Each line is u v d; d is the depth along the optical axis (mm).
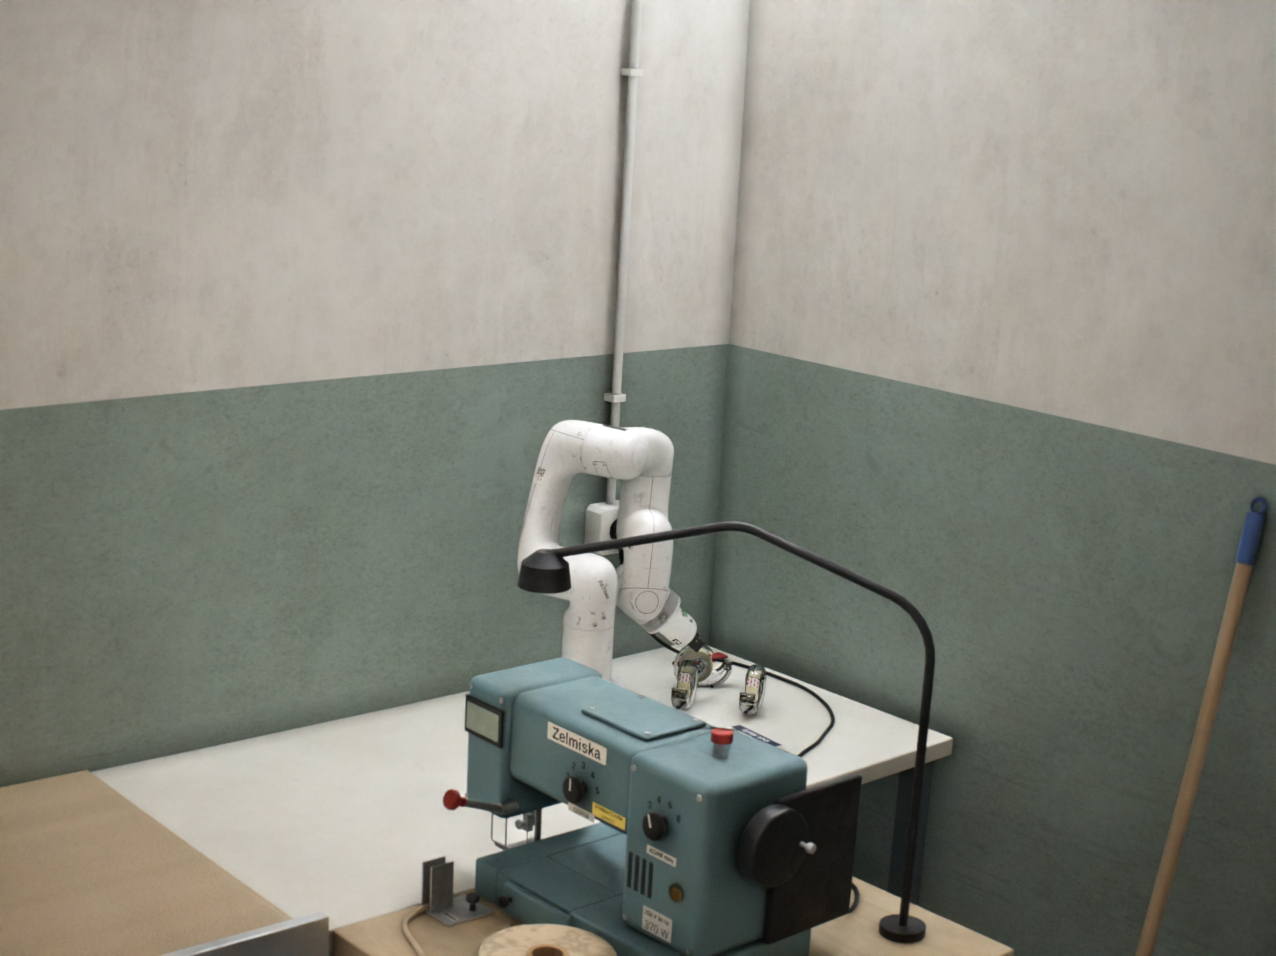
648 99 3209
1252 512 2642
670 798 2149
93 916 2261
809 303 3286
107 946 2187
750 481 3435
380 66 2842
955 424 3067
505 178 3039
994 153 2955
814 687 3294
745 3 3317
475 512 3126
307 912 2331
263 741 2896
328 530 2937
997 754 3060
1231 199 2644
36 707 2650
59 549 2633
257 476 2832
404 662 3084
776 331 3352
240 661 2871
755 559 3444
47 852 2430
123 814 2571
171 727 2809
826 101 3211
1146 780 2843
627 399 3304
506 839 2455
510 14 2984
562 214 3131
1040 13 2861
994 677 3052
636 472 2960
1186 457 2743
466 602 3148
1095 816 2921
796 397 3330
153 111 2605
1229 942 2748
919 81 3054
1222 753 2736
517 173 3053
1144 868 2857
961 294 3033
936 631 3137
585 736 2273
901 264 3121
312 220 2814
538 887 2332
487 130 2998
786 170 3296
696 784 2122
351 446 2937
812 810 2209
